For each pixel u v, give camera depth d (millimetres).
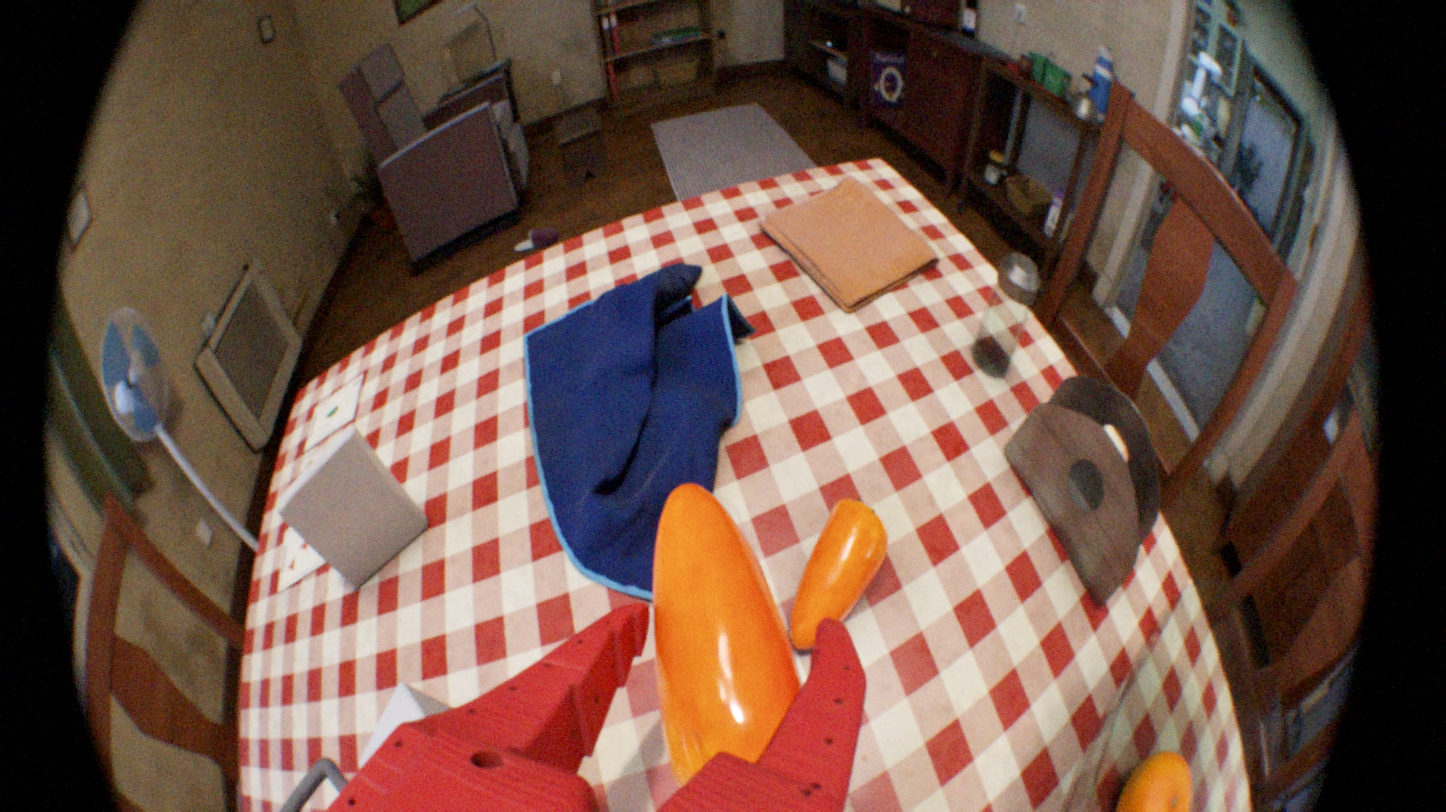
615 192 2149
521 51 2457
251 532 1122
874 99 2242
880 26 1988
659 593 108
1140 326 457
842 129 2437
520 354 377
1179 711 142
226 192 974
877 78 2169
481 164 1766
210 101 664
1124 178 1125
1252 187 2664
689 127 2557
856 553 218
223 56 655
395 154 1575
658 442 309
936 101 1717
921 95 1801
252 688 198
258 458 1268
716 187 2055
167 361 627
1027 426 249
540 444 318
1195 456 366
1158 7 555
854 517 226
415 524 276
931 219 447
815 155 2220
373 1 1643
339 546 231
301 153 1685
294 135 1573
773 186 497
